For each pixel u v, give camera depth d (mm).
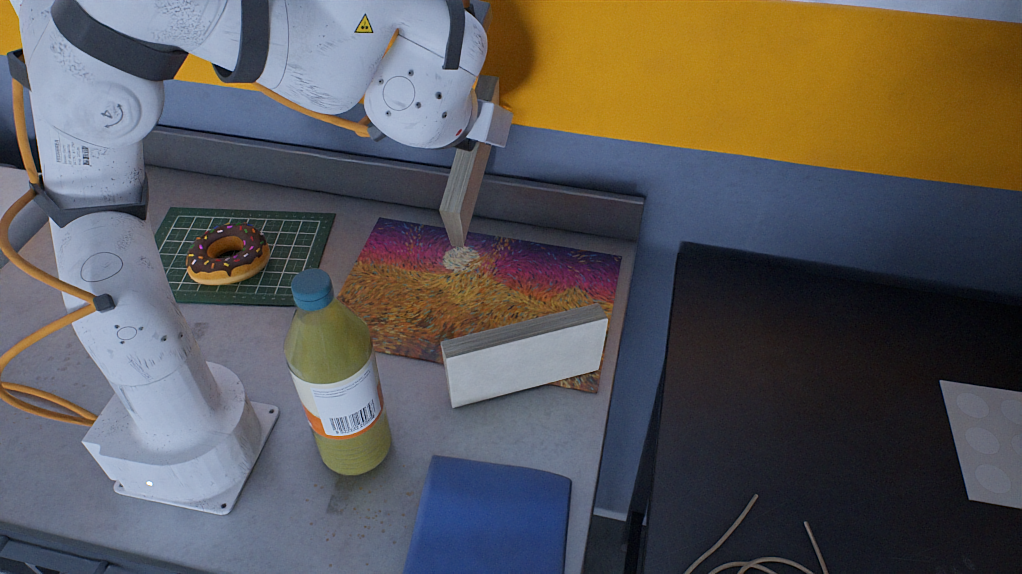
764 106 867
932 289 998
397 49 619
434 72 610
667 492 774
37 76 478
